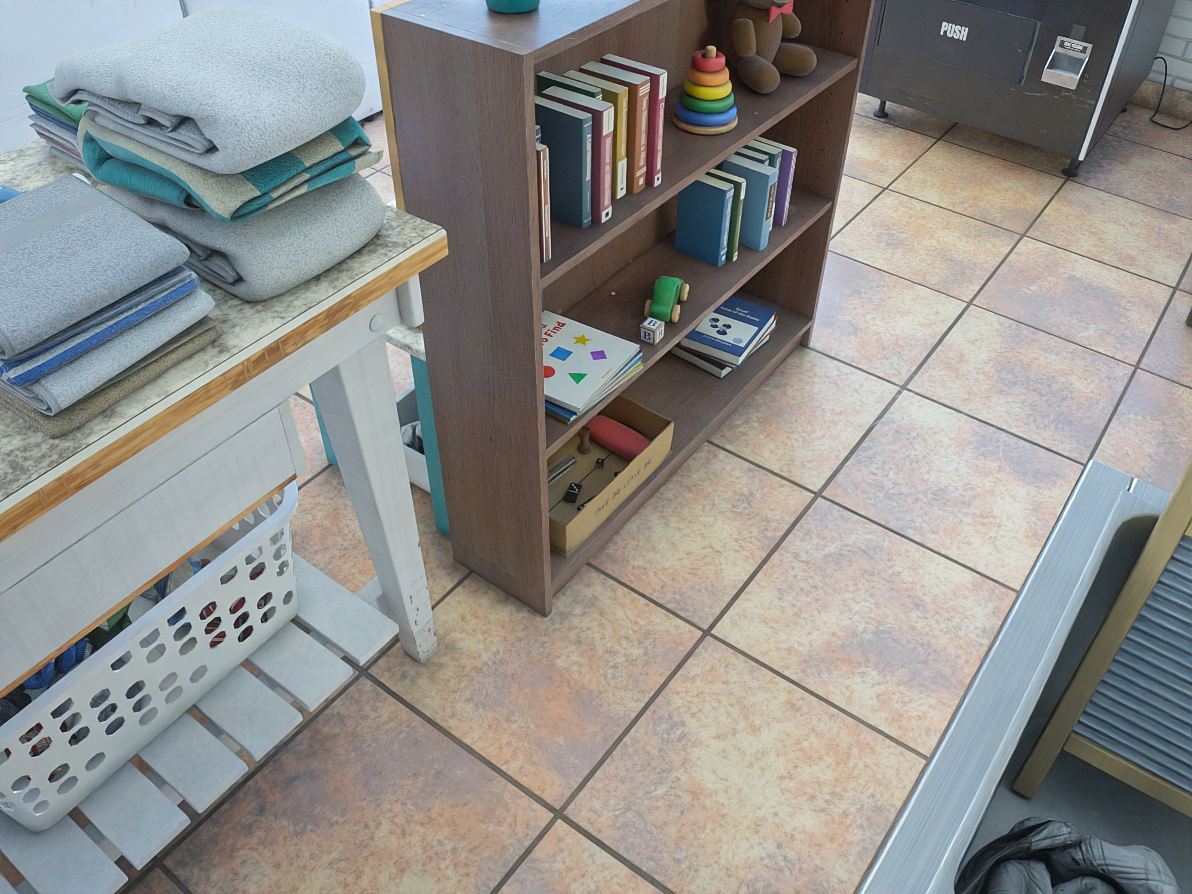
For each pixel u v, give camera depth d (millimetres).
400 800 1578
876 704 1718
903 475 2136
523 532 1722
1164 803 870
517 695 1725
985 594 1898
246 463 1145
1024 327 2542
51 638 1013
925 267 2743
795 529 2018
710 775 1617
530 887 1478
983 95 3031
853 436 2226
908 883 595
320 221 1088
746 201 1975
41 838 1312
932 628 1838
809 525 2027
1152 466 2165
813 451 2189
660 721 1690
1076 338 2511
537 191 1318
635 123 1460
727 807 1576
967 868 842
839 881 1487
